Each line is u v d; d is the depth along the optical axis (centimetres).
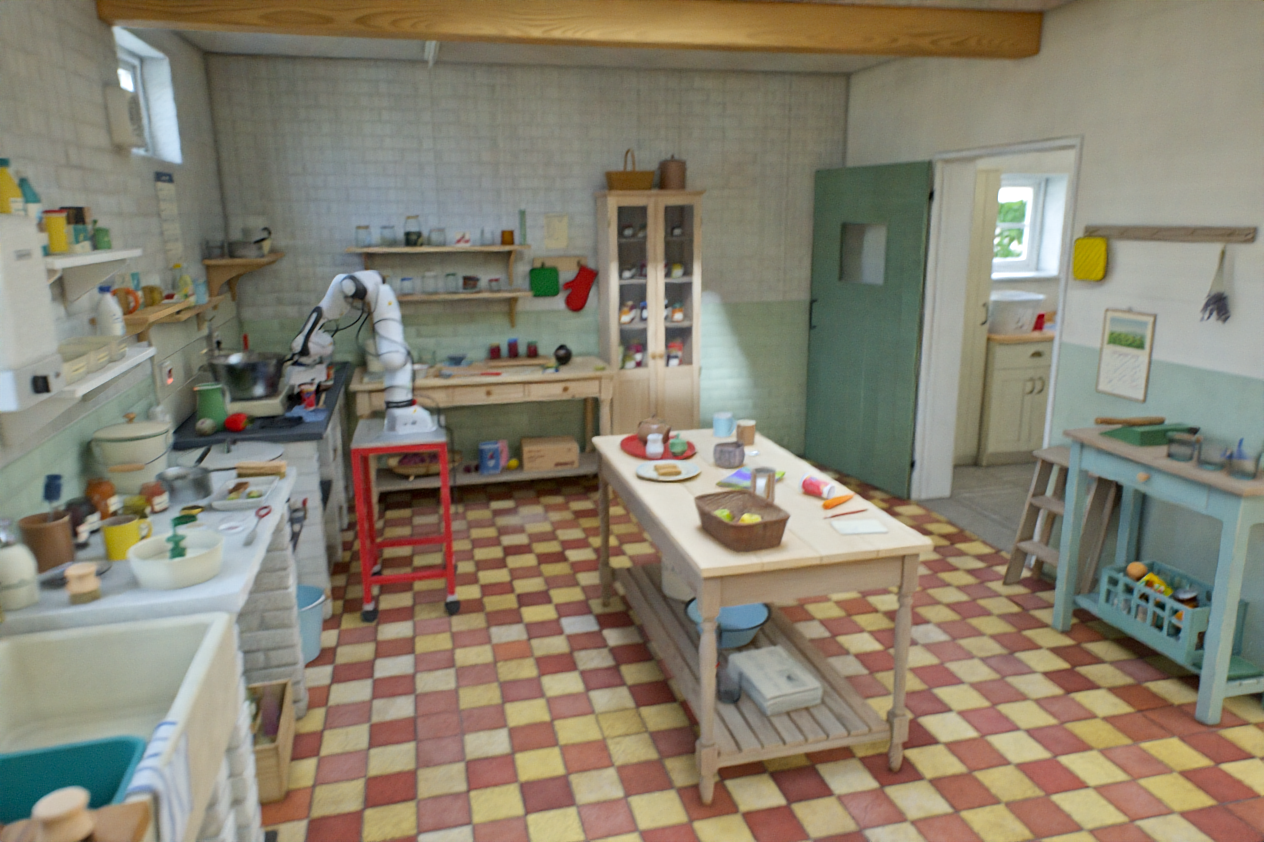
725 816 258.5
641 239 532.5
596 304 568.3
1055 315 646.5
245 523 245.7
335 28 334.0
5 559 191.1
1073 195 391.3
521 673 339.1
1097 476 367.2
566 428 582.0
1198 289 333.5
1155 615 329.6
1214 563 334.9
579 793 269.2
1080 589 403.2
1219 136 321.5
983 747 290.6
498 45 464.3
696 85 552.7
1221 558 292.2
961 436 597.4
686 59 512.7
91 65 304.4
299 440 364.4
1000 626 373.6
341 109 506.3
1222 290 319.5
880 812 259.8
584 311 567.3
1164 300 348.4
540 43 363.3
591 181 550.1
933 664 343.6
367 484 410.5
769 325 601.5
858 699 287.7
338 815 261.3
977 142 453.2
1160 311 350.6
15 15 247.0
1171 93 339.9
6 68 239.1
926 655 350.0
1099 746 291.1
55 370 200.6
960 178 494.4
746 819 257.3
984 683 329.3
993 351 582.0
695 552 252.1
